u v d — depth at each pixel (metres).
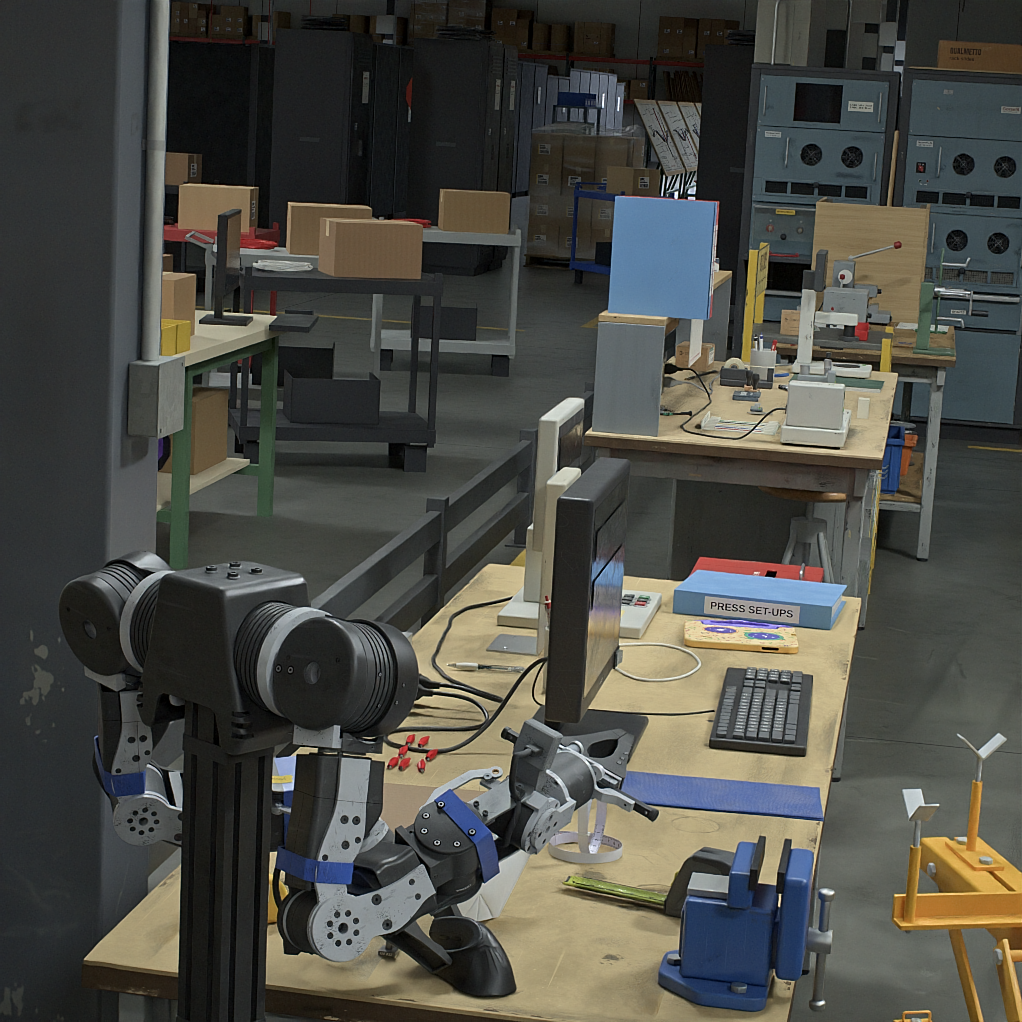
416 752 3.195
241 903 2.123
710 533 6.992
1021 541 9.175
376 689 1.962
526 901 2.627
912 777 5.812
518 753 2.000
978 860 3.702
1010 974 3.343
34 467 3.066
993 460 11.328
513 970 2.417
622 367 5.643
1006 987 3.354
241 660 2.024
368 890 1.976
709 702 3.549
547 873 2.726
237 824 2.110
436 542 6.888
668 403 6.300
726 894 2.371
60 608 2.185
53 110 2.974
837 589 4.269
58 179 2.989
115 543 3.092
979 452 11.575
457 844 1.998
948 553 8.837
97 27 2.943
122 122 2.976
